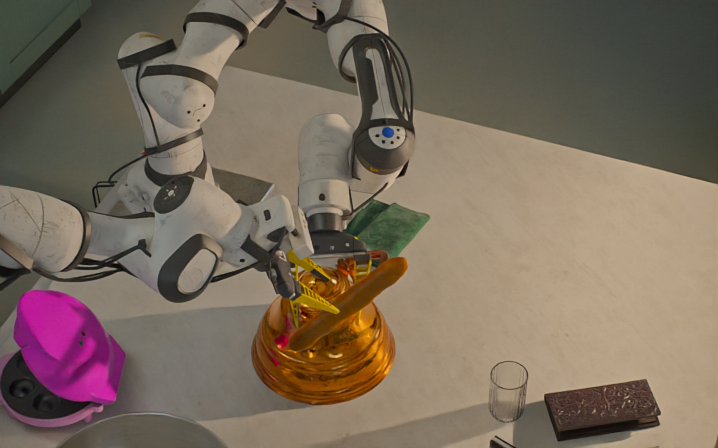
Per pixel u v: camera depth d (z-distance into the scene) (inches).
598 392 94.94
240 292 103.99
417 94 167.38
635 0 181.93
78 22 178.97
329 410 95.36
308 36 176.90
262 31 177.99
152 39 101.51
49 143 162.12
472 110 164.86
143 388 97.12
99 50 175.90
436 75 170.14
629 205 110.23
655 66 170.89
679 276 104.18
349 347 94.96
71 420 92.82
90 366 92.21
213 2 99.29
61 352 90.40
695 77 169.11
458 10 180.63
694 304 101.96
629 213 109.53
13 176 157.82
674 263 105.23
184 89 97.36
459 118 163.78
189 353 99.52
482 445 92.78
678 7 180.64
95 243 79.11
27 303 90.46
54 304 92.15
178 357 99.25
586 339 99.68
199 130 104.17
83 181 156.85
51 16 168.81
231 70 124.74
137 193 108.61
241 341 100.30
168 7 182.78
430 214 109.94
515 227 108.62
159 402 96.14
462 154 115.31
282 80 123.43
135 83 100.65
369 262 90.12
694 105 164.94
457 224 109.01
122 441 81.93
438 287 103.94
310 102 120.96
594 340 99.58
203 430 79.69
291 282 82.52
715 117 163.16
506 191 111.78
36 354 89.60
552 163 114.24
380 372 96.97
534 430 93.61
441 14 180.00
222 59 100.20
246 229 79.83
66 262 73.37
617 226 108.45
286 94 121.89
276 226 80.08
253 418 94.96
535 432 93.48
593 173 113.21
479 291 103.53
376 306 98.71
